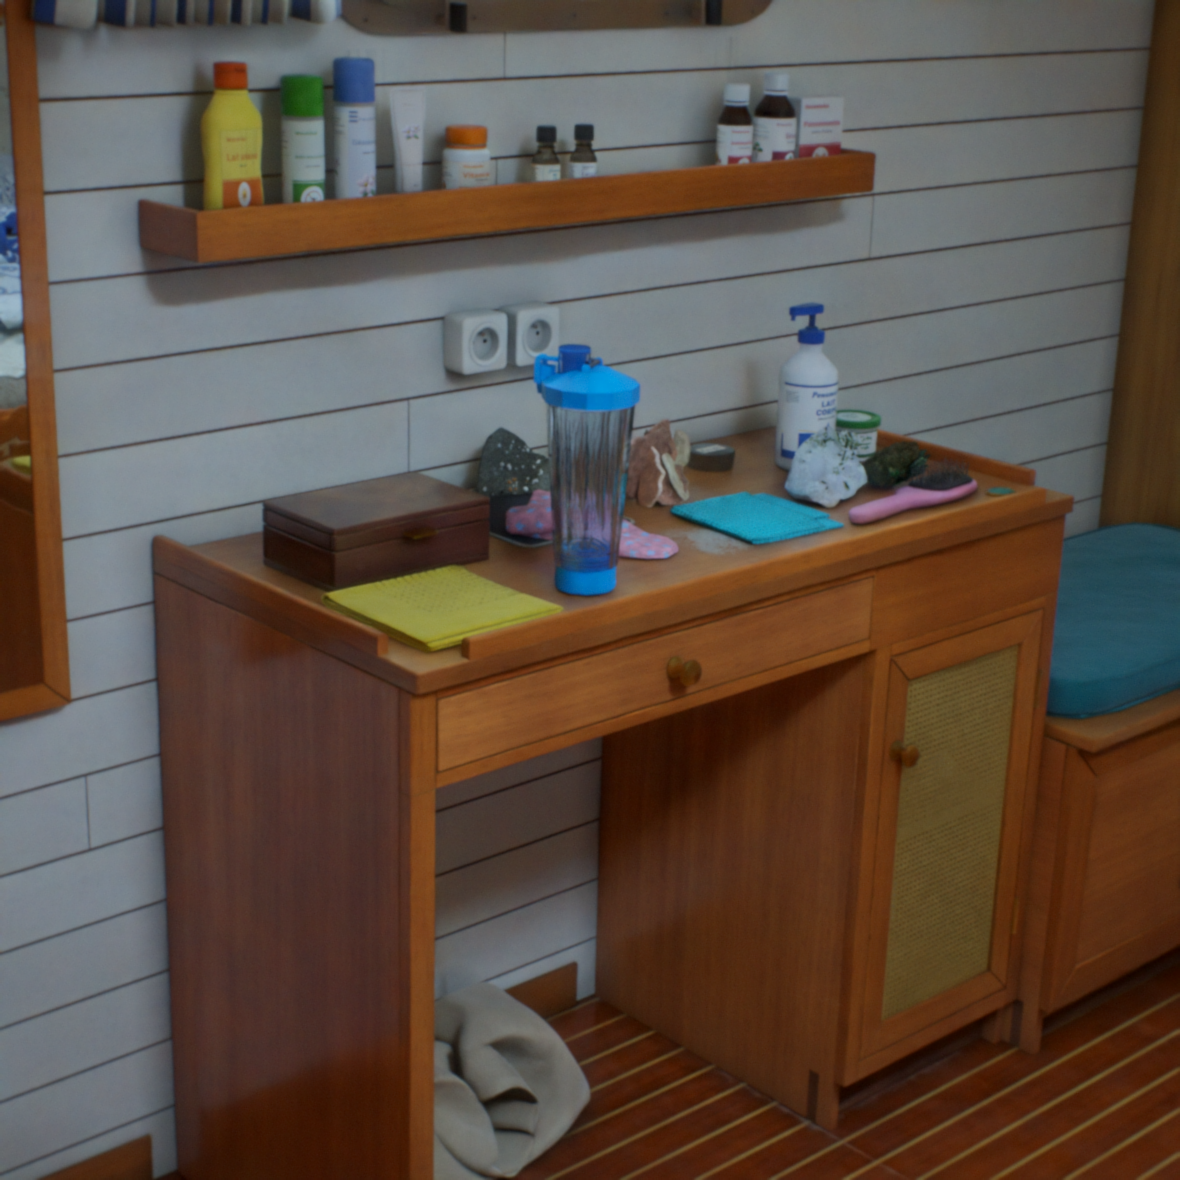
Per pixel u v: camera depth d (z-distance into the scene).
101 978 2.337
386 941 2.042
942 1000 2.660
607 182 2.389
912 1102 2.664
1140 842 2.801
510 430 2.536
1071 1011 2.865
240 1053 2.306
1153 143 3.236
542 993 2.821
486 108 2.388
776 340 2.812
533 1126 2.514
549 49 2.428
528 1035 2.562
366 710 1.990
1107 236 3.259
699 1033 2.747
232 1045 2.316
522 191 2.309
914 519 2.365
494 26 2.359
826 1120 2.597
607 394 2.056
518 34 2.392
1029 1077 2.728
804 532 2.365
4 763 2.184
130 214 2.121
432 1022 2.057
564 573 2.138
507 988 2.782
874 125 2.834
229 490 2.286
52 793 2.233
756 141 2.621
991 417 3.178
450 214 2.251
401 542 2.157
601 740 2.782
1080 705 2.663
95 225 2.098
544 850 2.762
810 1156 2.544
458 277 2.423
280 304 2.269
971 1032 2.802
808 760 2.500
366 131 2.195
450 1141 2.468
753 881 2.613
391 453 2.423
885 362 2.976
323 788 2.073
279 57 2.190
